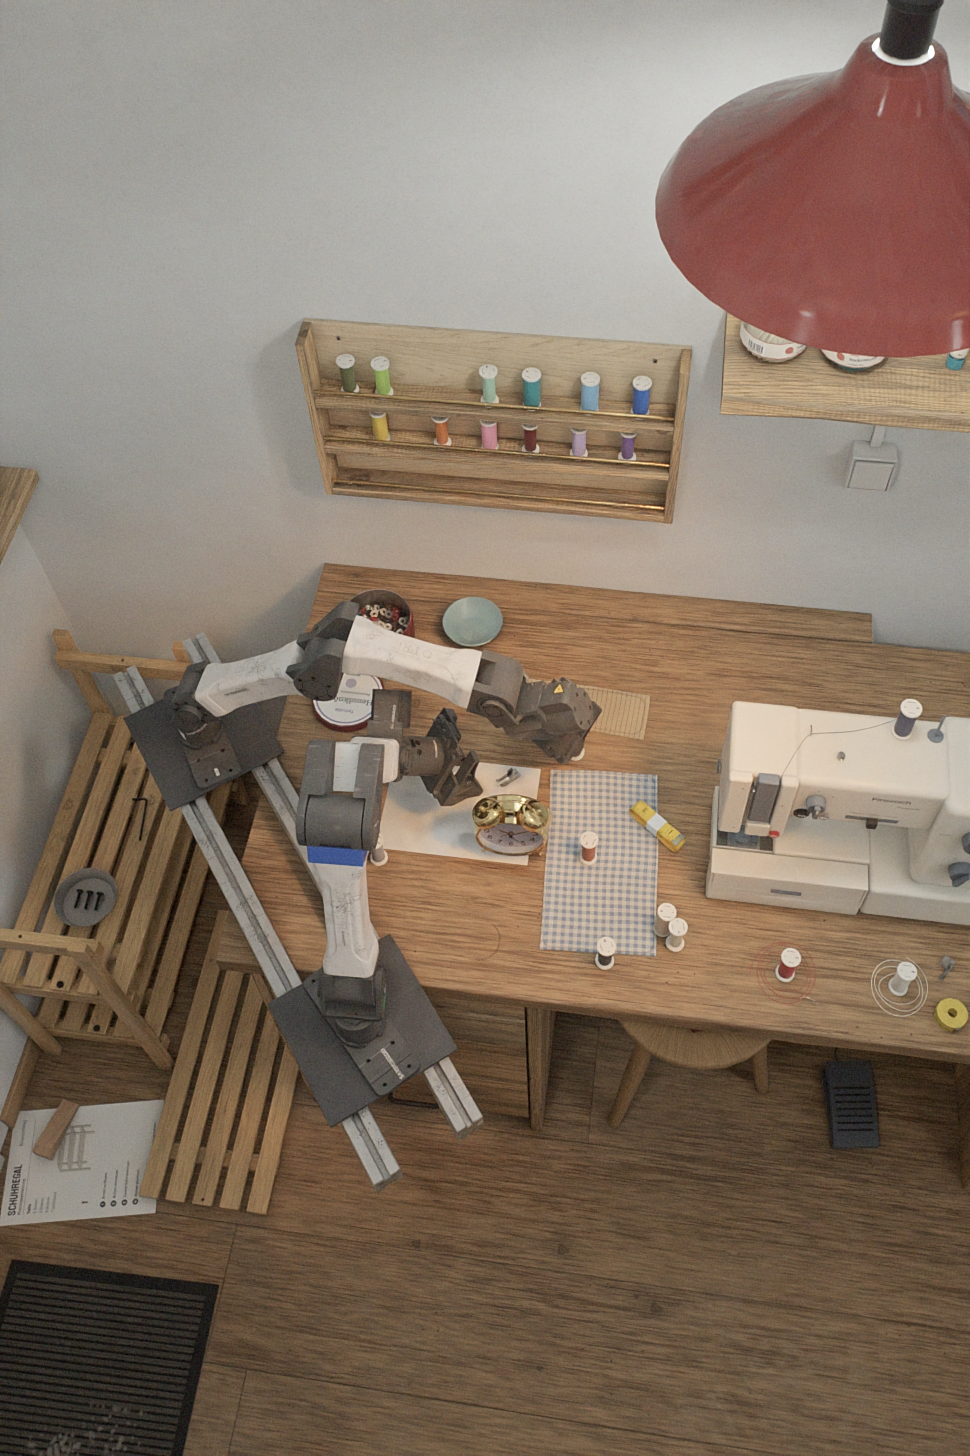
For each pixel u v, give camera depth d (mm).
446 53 1447
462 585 2197
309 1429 2156
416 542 2160
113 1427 2162
